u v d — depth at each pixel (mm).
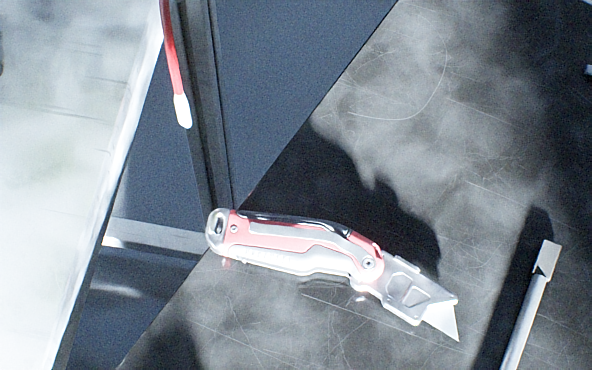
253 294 561
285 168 597
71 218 572
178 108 620
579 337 551
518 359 539
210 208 1216
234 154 1621
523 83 625
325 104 617
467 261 571
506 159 601
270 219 559
